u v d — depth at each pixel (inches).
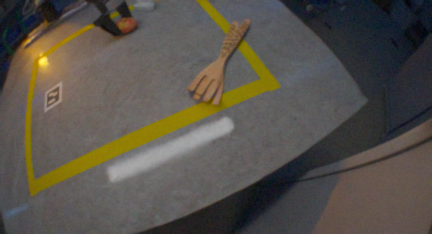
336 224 10.57
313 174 19.45
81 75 16.51
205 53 17.69
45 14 18.26
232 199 41.14
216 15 20.39
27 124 13.90
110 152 13.52
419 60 31.34
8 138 12.90
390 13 102.03
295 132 14.76
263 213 28.83
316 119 15.32
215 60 17.36
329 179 15.67
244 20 20.23
